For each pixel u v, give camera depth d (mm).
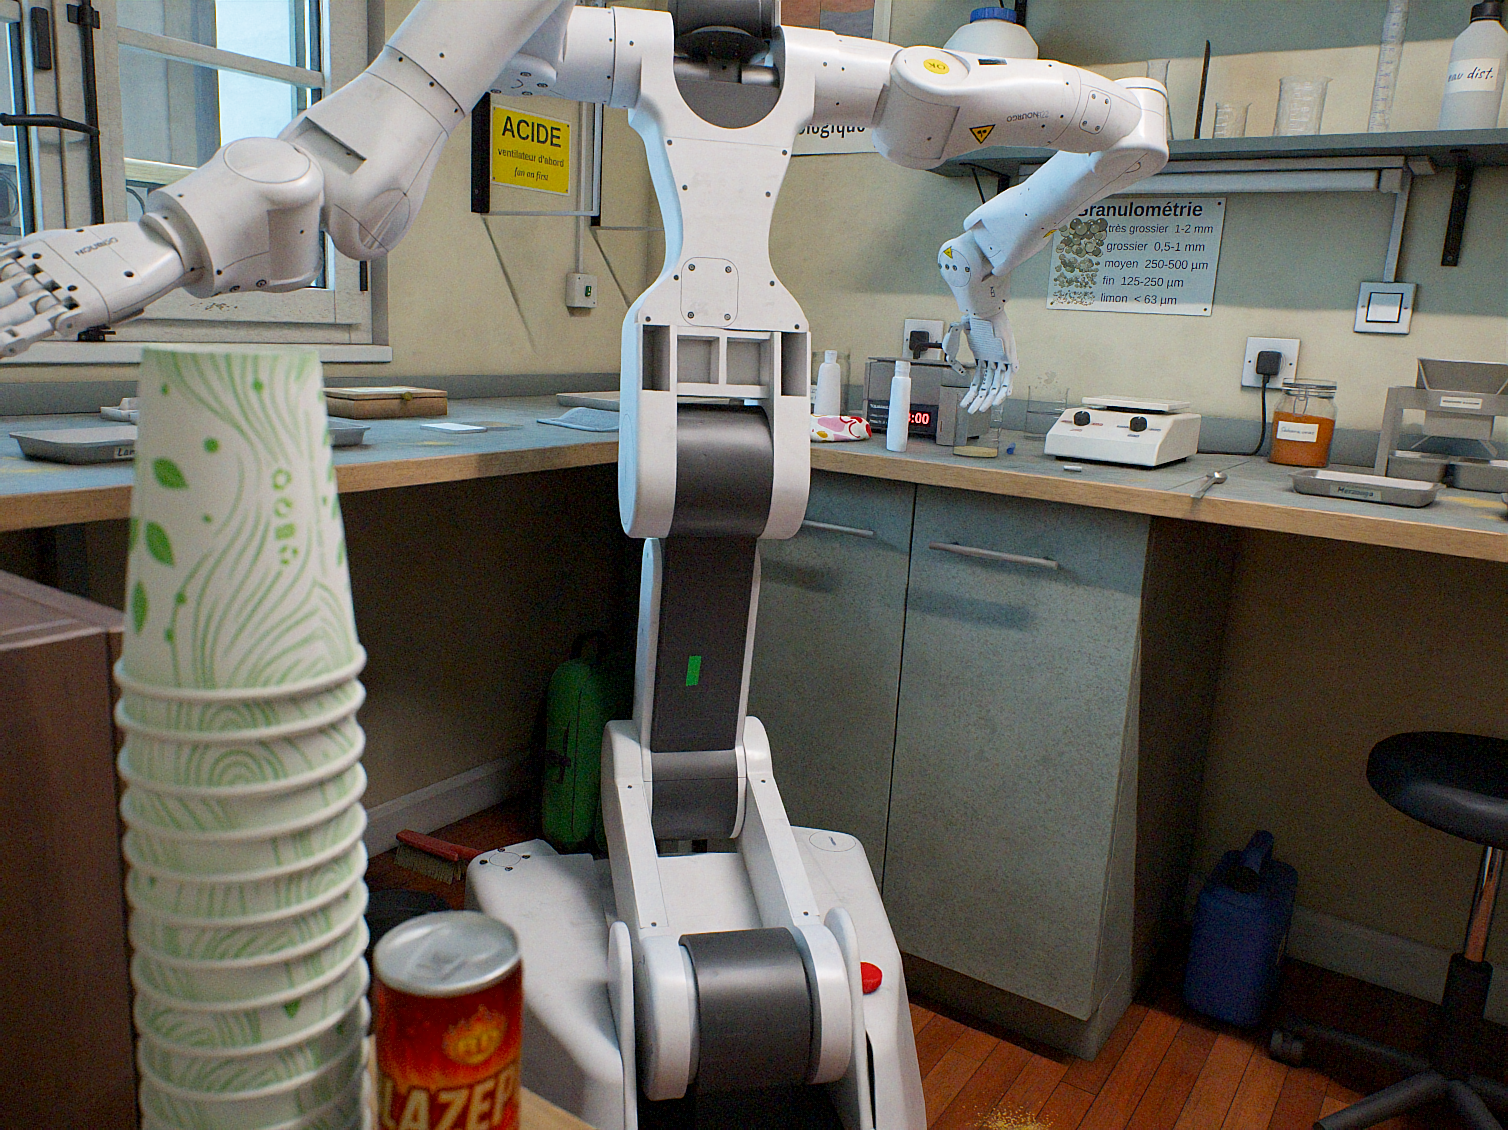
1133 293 2117
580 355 2593
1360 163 1754
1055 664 1661
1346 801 2042
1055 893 1712
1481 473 1671
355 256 932
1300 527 1415
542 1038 1203
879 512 1785
